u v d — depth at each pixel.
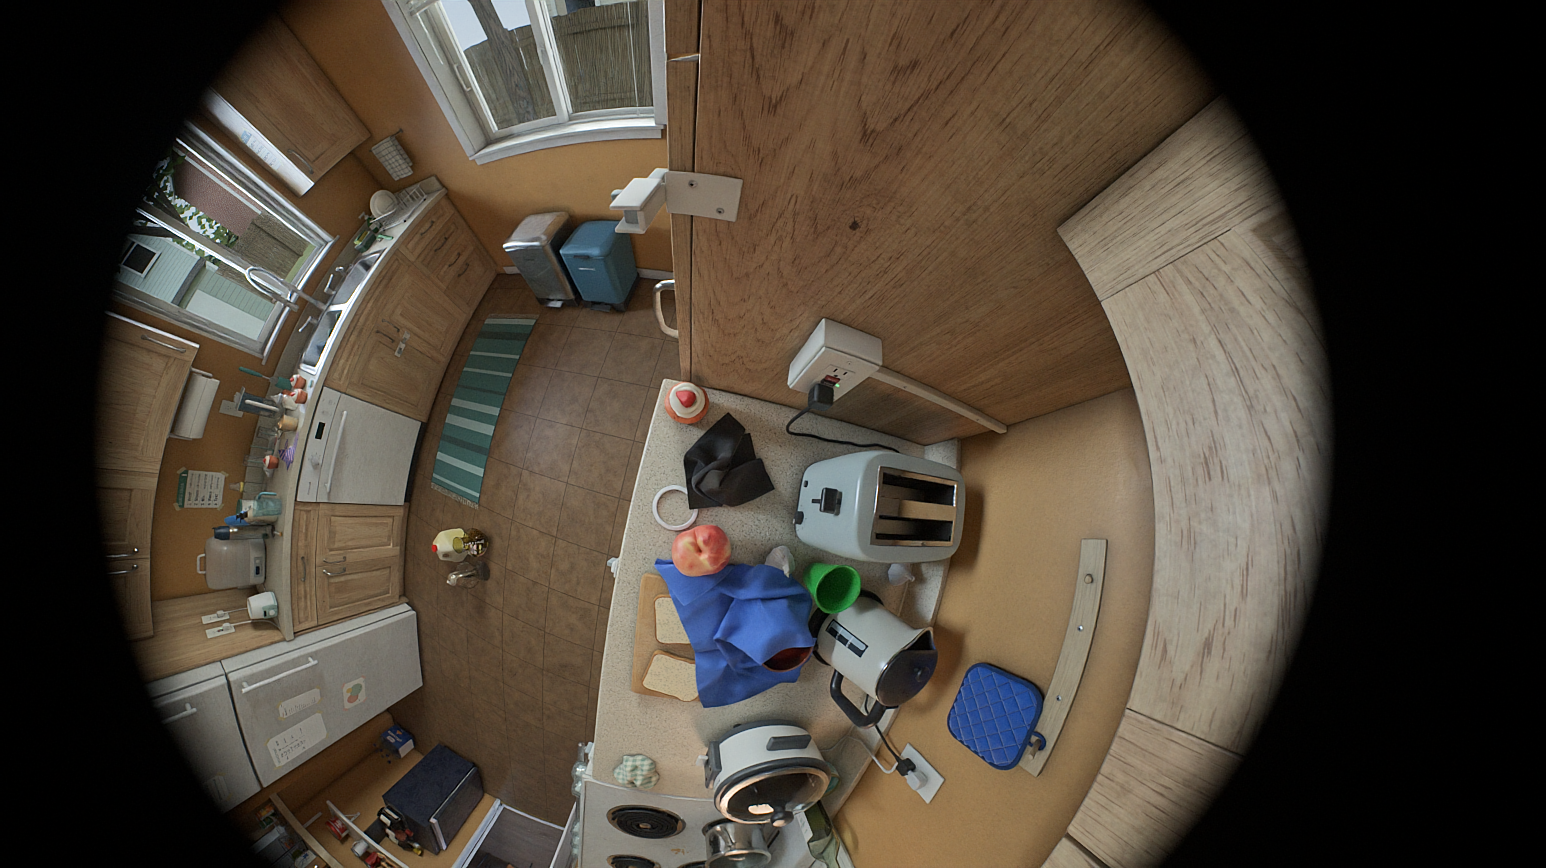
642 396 1.467
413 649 0.882
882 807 0.181
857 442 0.533
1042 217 0.063
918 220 0.122
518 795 0.718
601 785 0.313
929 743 0.213
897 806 0.161
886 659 0.261
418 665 0.877
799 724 0.380
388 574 0.907
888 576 0.481
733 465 0.505
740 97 0.077
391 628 0.757
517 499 1.303
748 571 0.462
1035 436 0.263
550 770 0.865
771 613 0.380
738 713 0.401
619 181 0.906
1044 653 0.137
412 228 0.666
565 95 0.489
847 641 0.344
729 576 0.460
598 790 0.306
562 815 0.716
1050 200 0.051
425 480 1.249
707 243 0.205
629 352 1.512
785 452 0.518
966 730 0.165
